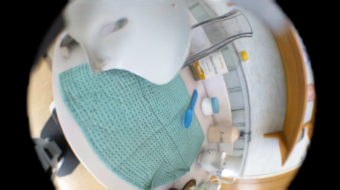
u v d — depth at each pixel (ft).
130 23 0.231
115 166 0.309
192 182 0.697
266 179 0.705
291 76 0.289
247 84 0.857
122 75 0.431
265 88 0.751
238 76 0.952
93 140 0.272
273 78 0.615
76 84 0.243
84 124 0.257
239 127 1.156
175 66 0.297
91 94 0.302
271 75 0.627
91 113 0.293
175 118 0.679
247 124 1.030
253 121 0.920
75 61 0.230
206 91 1.213
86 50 0.206
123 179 0.309
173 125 0.652
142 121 0.483
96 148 0.272
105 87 0.358
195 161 0.803
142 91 0.512
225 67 0.700
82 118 0.254
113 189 0.245
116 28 0.298
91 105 0.298
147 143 0.477
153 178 0.426
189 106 0.837
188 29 0.208
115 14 0.187
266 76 0.691
